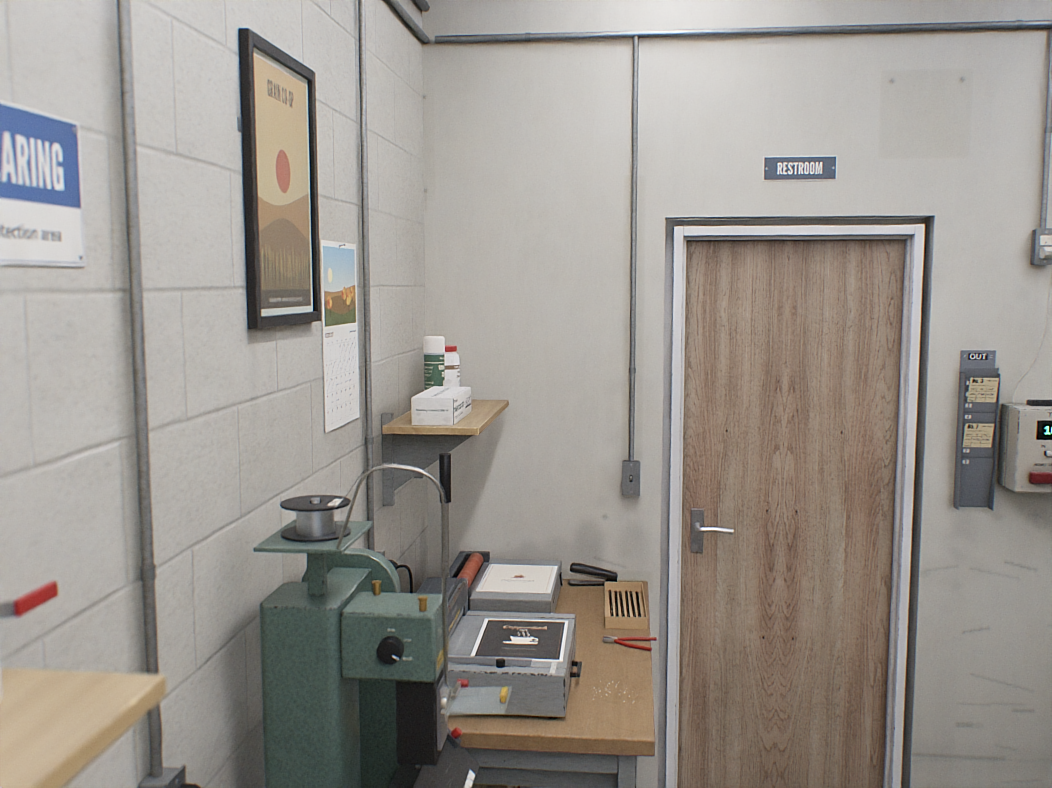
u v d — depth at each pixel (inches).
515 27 127.37
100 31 51.57
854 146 124.71
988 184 123.57
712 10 124.68
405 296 120.94
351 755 70.25
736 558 134.42
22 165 44.92
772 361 131.09
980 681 130.34
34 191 45.84
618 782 87.49
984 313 125.28
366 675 67.05
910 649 133.30
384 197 110.29
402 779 72.60
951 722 131.32
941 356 126.39
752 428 132.31
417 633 66.36
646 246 128.67
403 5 118.21
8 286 44.23
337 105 92.57
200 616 64.34
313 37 85.49
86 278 50.51
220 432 67.14
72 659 49.64
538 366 131.81
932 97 123.14
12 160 44.20
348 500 69.00
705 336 131.63
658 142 127.10
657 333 129.74
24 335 45.43
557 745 86.45
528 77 127.88
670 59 125.84
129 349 54.90
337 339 92.86
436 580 104.59
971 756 131.53
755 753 137.09
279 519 78.57
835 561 133.10
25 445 45.60
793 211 126.32
